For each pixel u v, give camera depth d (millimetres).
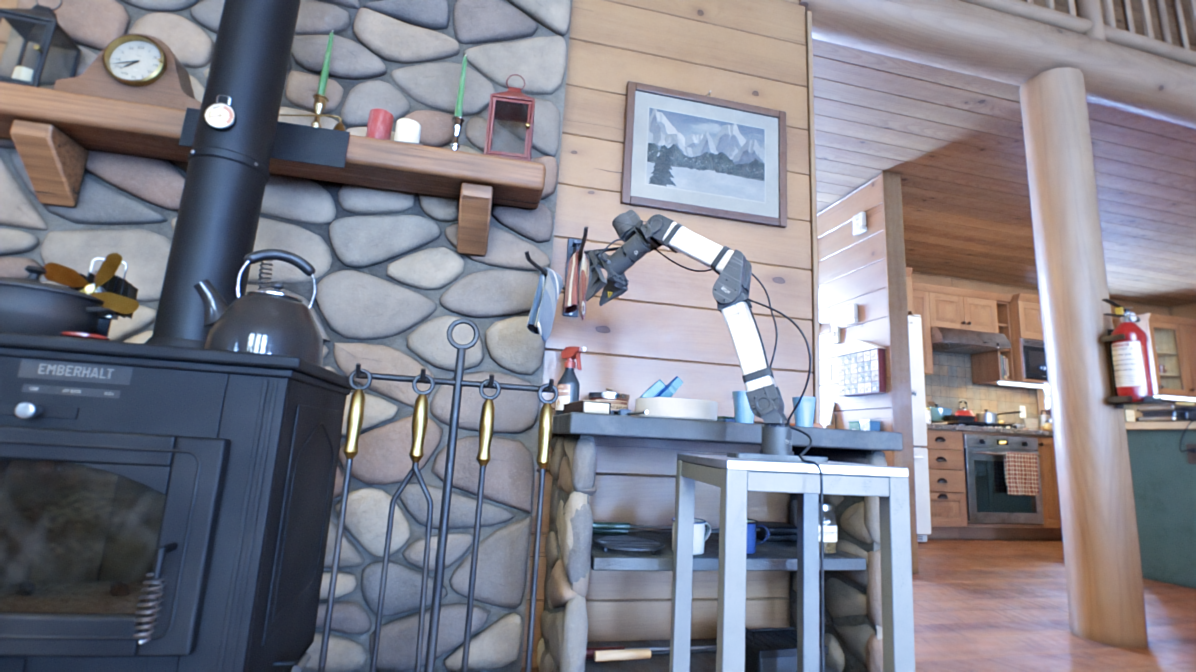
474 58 1863
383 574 884
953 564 3476
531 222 1789
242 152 1243
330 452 1231
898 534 990
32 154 1415
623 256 1433
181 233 1181
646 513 1770
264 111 1290
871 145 3331
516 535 1624
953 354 5495
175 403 877
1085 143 2432
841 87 2813
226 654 833
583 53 2011
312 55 1730
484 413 953
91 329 1008
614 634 1684
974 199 3941
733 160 2054
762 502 1860
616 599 1705
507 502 1637
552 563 1525
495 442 1657
